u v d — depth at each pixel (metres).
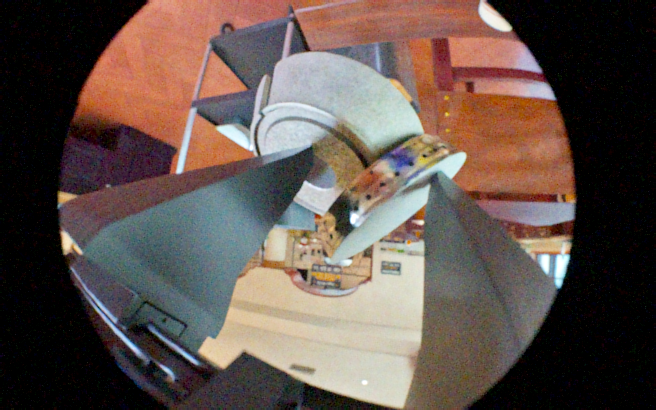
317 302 7.223
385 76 0.692
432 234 0.066
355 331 6.056
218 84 1.538
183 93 1.654
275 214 0.084
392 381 4.360
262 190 0.073
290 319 6.628
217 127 1.004
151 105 1.831
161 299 0.051
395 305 6.565
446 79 0.492
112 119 2.088
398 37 0.269
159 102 1.784
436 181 0.072
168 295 0.053
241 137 1.175
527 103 0.446
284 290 7.603
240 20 1.011
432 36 0.259
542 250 3.070
